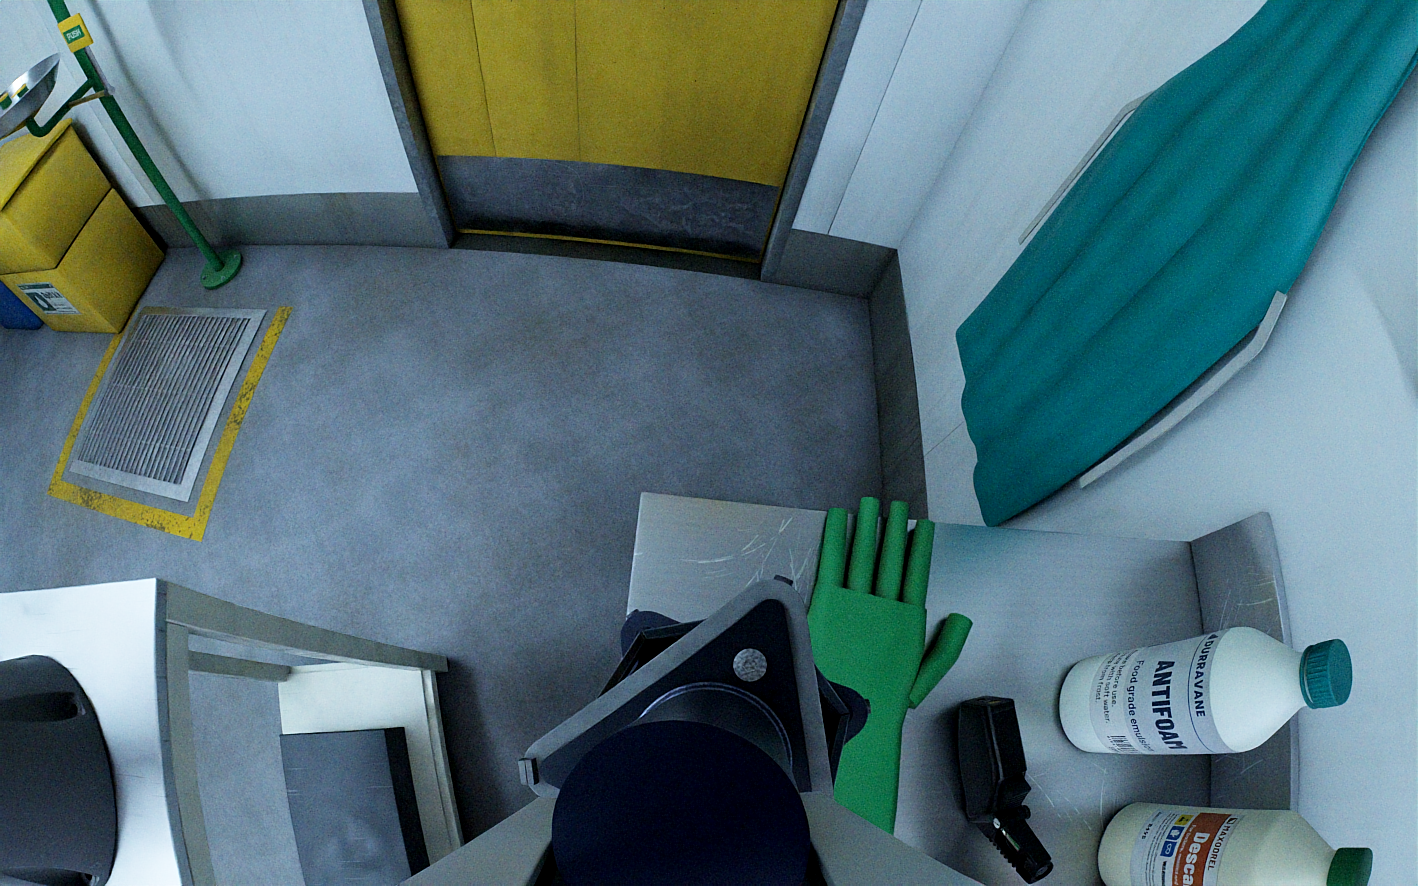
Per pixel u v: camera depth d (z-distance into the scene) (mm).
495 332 1505
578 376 1480
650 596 395
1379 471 269
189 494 1174
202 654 685
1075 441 669
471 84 1141
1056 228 713
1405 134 200
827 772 109
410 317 1492
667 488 1384
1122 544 464
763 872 56
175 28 760
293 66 961
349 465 1291
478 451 1357
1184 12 440
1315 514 336
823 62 1059
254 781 932
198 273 1467
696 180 1423
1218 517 459
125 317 1331
